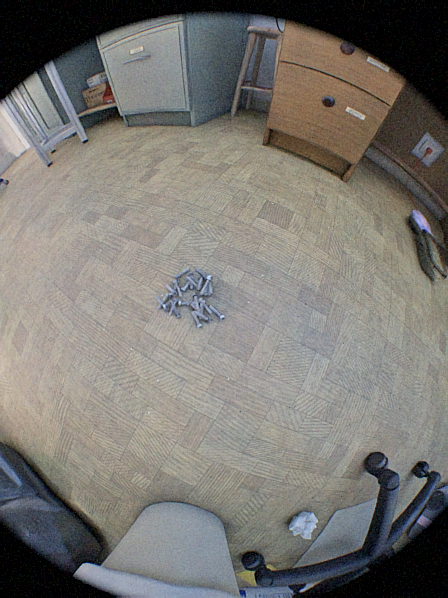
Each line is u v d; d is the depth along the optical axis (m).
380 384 0.268
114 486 0.215
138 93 0.345
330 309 0.309
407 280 0.334
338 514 0.180
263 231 0.351
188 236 0.346
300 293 0.317
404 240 0.375
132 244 0.342
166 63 0.206
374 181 0.459
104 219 0.365
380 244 0.359
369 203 0.406
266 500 0.214
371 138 0.223
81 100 0.434
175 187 0.388
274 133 0.419
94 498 0.198
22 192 0.474
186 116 0.466
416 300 0.319
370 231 0.369
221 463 0.240
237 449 0.248
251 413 0.265
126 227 0.355
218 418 0.263
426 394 0.249
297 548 0.154
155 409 0.265
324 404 0.265
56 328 0.296
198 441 0.252
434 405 0.235
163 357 0.287
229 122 0.532
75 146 0.556
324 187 0.407
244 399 0.271
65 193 0.414
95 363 0.281
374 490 0.190
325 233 0.356
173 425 0.258
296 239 0.348
